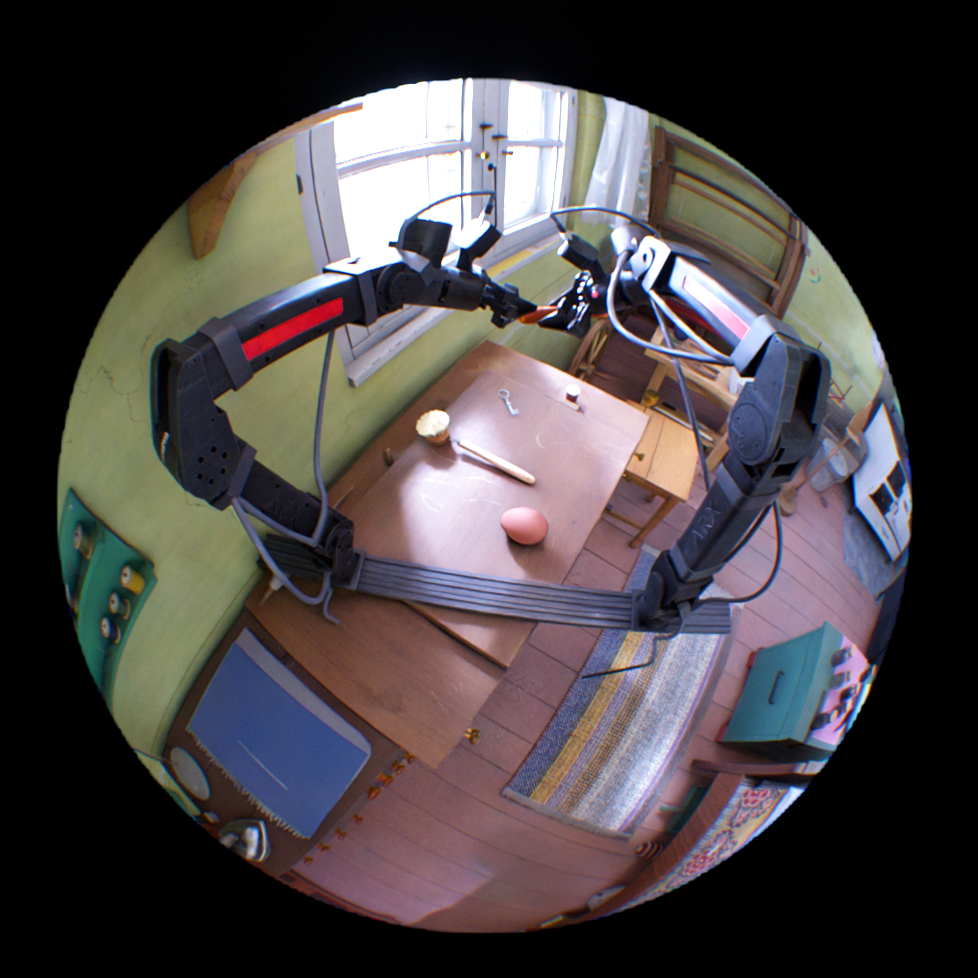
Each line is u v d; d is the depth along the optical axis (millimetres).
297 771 469
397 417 822
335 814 446
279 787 445
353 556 551
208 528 479
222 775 441
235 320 215
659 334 1362
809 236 791
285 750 486
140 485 325
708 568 390
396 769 763
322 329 287
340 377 595
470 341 910
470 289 415
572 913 614
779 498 1536
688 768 1009
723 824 554
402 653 569
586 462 706
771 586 1362
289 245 348
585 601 557
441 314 717
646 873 599
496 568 603
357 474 707
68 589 159
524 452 714
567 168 769
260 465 301
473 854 873
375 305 324
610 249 1445
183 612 477
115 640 284
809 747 582
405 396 804
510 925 585
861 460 1473
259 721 507
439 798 995
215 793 407
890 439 999
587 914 485
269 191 253
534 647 1277
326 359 369
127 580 305
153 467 338
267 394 473
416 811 963
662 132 738
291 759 479
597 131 651
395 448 737
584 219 949
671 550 429
